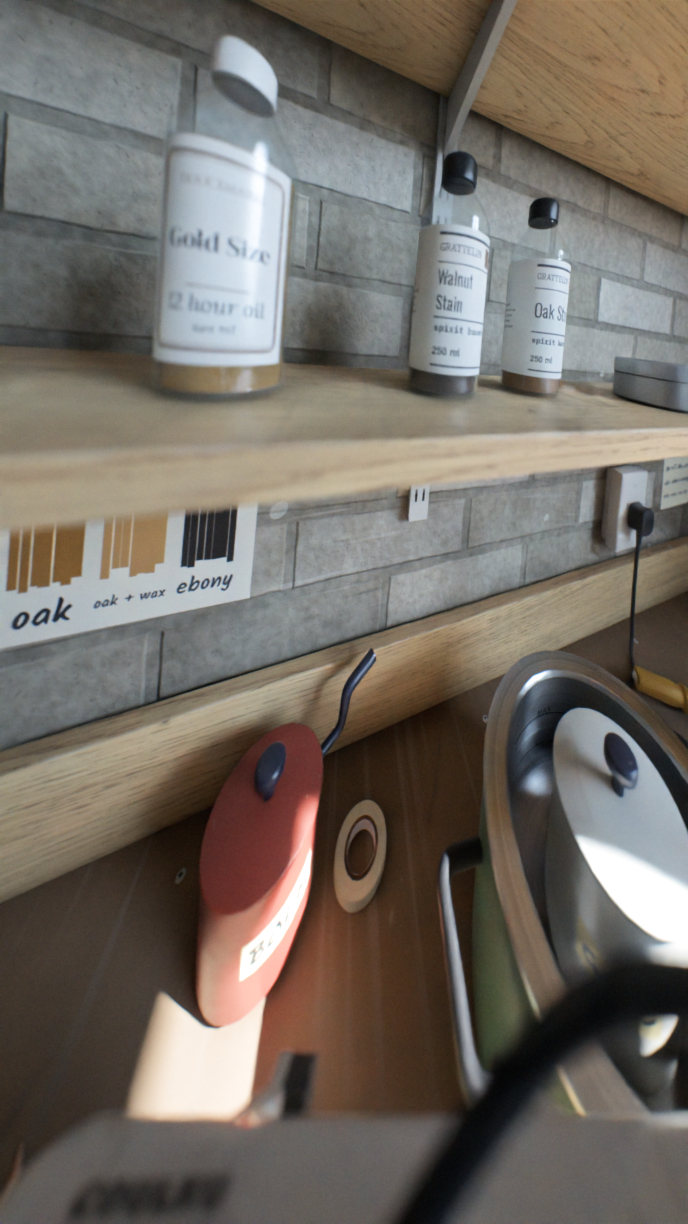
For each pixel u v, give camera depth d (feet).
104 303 0.736
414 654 1.071
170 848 0.763
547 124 1.094
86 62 0.700
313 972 0.640
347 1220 0.199
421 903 0.732
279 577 0.935
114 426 0.323
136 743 0.754
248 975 0.583
